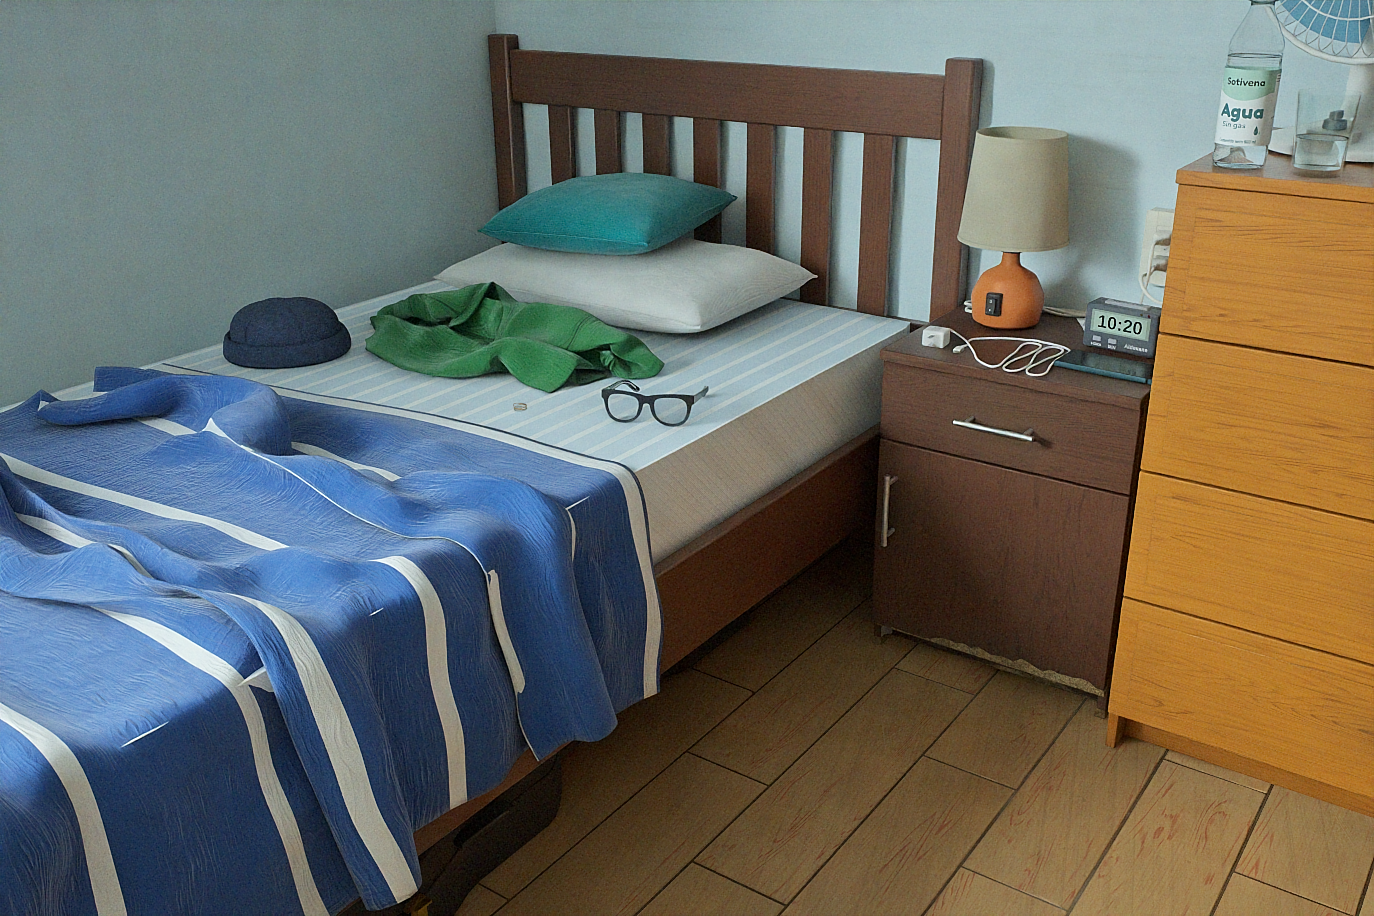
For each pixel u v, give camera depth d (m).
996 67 2.199
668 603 1.791
